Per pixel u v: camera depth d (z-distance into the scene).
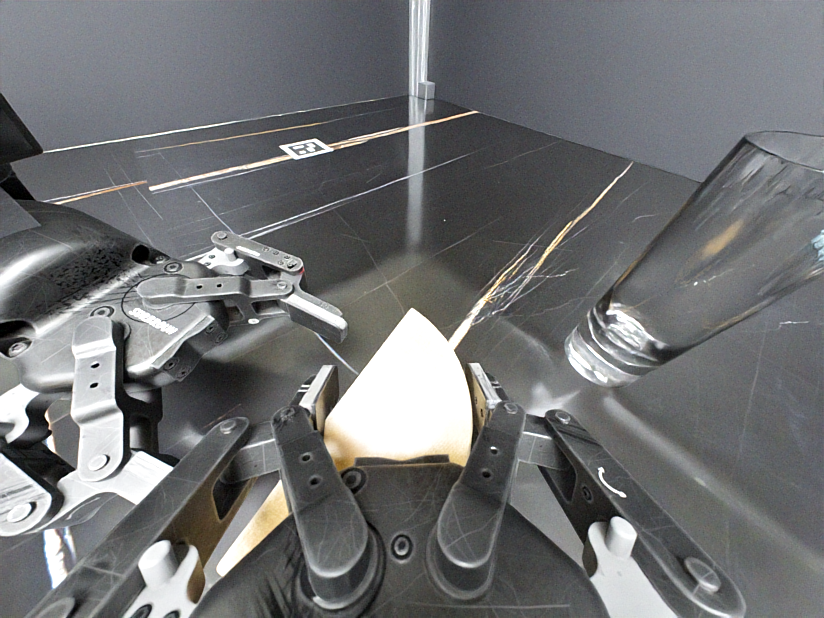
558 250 0.315
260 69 0.555
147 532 0.059
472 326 0.236
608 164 0.495
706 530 0.148
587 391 0.200
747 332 0.243
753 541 0.146
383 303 0.250
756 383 0.209
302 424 0.094
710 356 0.224
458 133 0.582
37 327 0.112
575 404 0.193
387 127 0.591
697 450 0.176
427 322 0.148
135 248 0.142
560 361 0.216
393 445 0.117
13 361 0.107
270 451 0.093
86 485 0.094
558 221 0.357
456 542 0.052
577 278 0.283
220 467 0.078
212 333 0.138
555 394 0.198
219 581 0.052
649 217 0.373
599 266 0.298
